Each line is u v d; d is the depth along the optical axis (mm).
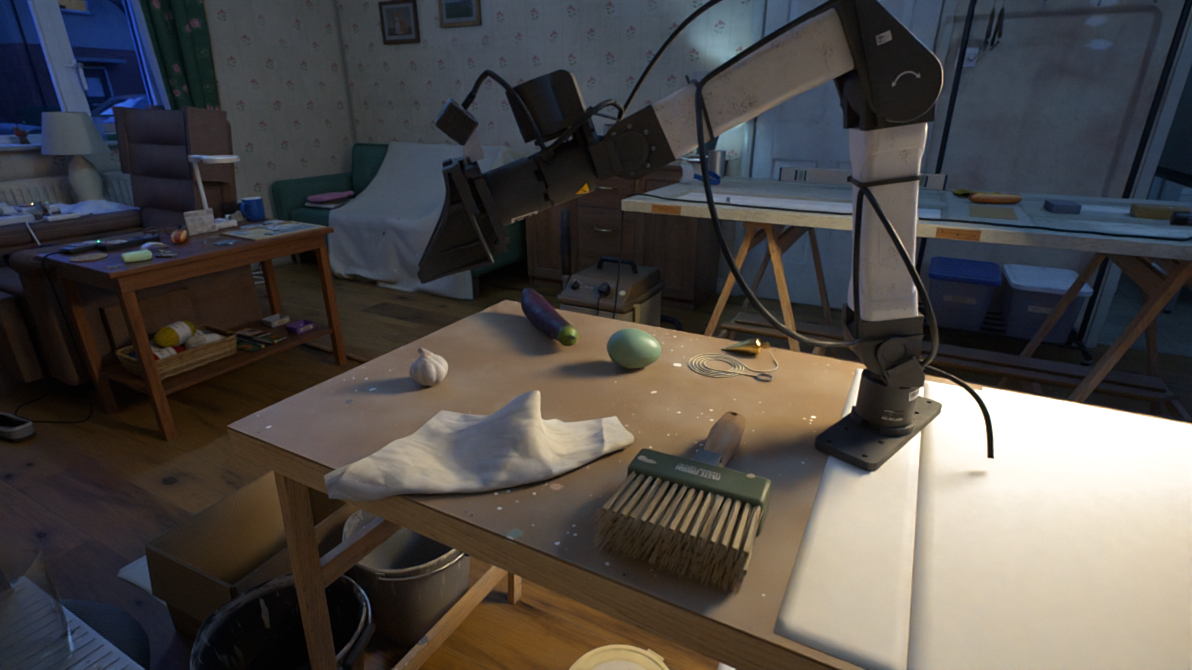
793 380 830
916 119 550
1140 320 1487
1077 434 693
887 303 618
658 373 852
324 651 869
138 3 3234
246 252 2203
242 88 3916
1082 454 654
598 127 3725
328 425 714
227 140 2618
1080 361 2550
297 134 4310
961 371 2617
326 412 744
